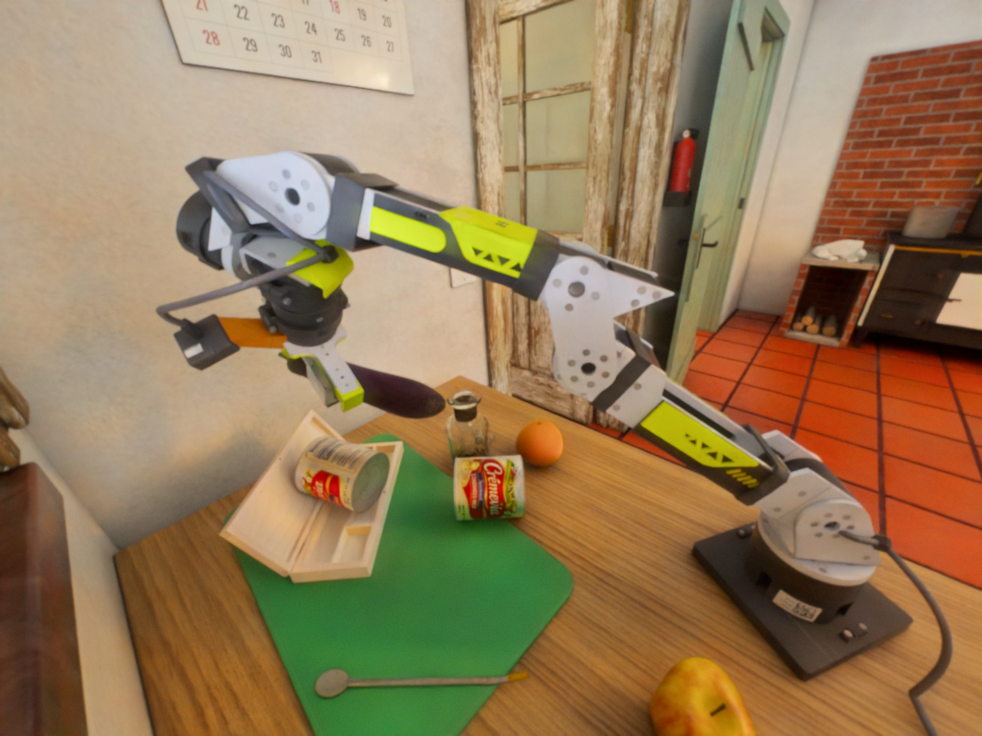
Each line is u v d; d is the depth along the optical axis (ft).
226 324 1.066
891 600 1.245
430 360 2.867
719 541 1.470
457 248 0.858
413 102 2.200
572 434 2.191
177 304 0.849
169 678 1.165
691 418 0.979
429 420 2.371
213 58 1.502
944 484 5.532
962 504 5.198
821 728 1.005
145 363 1.617
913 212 8.790
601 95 4.867
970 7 7.772
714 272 10.325
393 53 2.022
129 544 1.751
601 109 4.930
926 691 1.066
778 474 1.008
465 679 1.110
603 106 4.901
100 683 0.935
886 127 9.071
